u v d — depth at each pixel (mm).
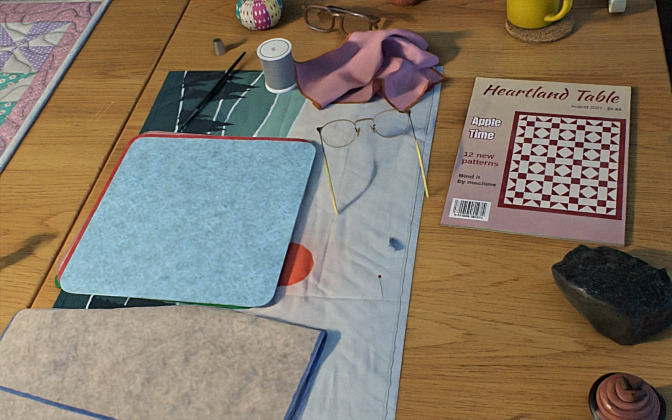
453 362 784
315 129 1058
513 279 844
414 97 1071
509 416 736
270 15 1219
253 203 965
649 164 932
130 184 1021
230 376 802
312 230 932
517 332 798
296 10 1270
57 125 1145
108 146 1095
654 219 874
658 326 765
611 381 687
